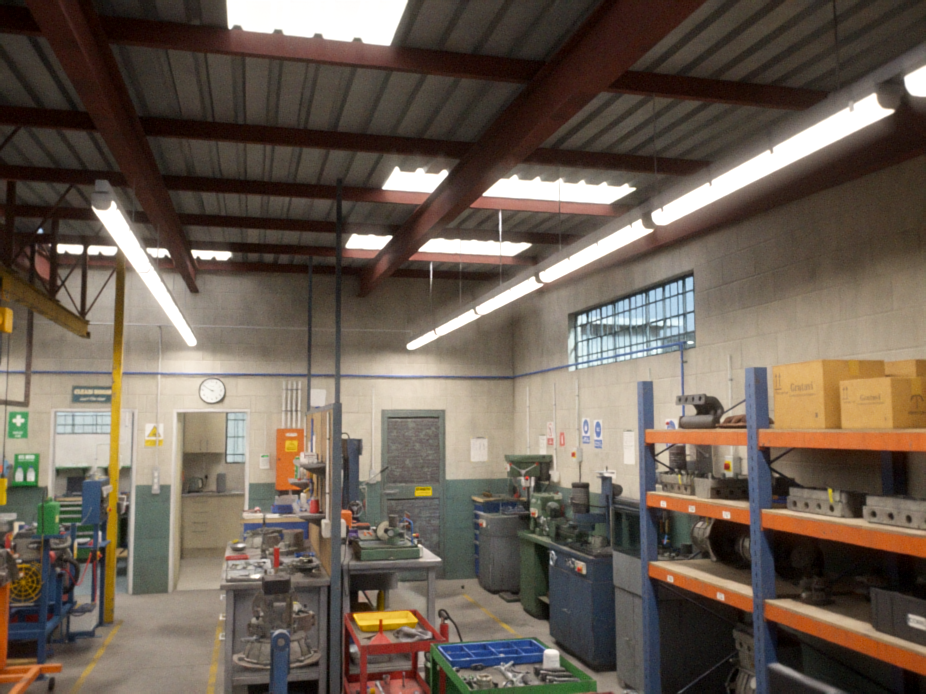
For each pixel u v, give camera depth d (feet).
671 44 12.532
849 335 15.377
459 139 16.829
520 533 27.661
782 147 9.862
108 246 27.224
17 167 18.873
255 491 32.116
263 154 17.943
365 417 33.364
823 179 15.839
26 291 20.897
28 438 30.424
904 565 13.777
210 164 18.742
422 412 33.931
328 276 33.528
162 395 31.646
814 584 12.684
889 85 8.376
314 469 20.260
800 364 12.544
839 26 11.644
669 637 17.937
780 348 17.370
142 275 17.218
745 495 15.293
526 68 12.813
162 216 18.764
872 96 8.434
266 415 32.471
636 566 18.651
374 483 33.215
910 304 13.965
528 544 27.180
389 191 20.856
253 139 15.956
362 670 12.767
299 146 16.242
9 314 18.609
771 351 17.672
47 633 20.583
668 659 17.886
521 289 19.391
